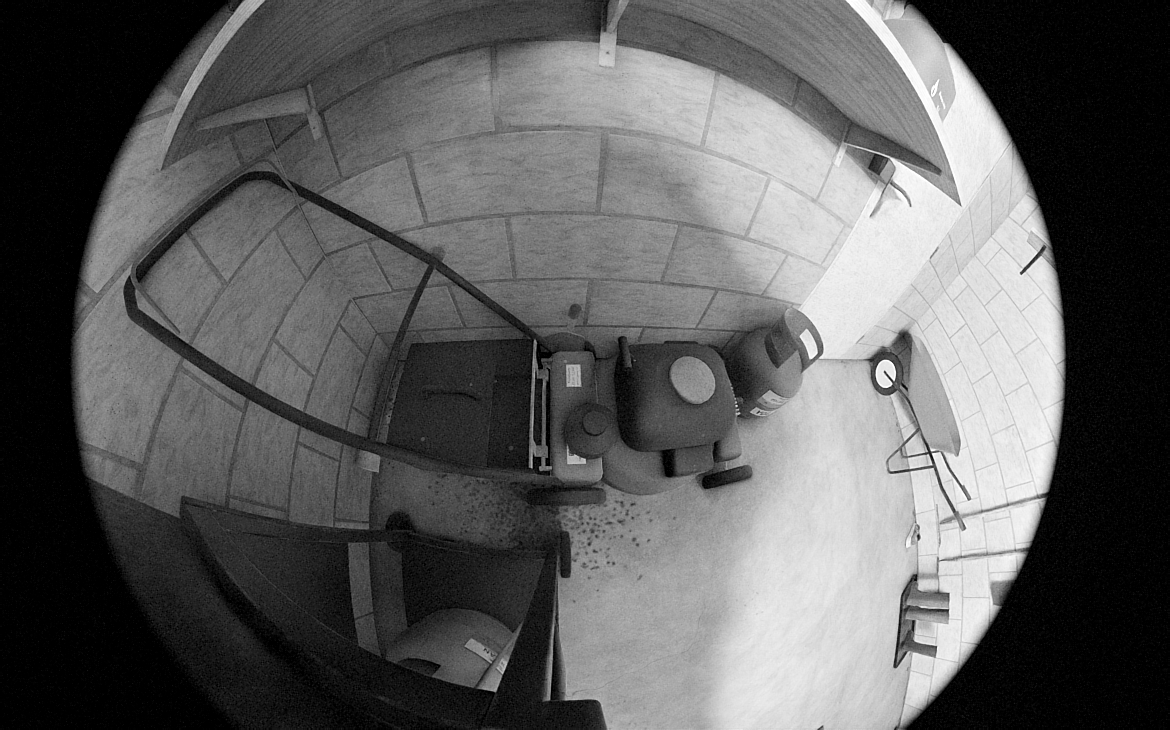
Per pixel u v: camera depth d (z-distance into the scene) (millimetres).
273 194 214
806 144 241
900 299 514
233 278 174
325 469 488
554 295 733
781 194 384
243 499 161
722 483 634
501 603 485
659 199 470
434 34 117
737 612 470
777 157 305
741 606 482
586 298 747
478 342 696
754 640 366
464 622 345
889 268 410
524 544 669
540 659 93
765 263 584
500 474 460
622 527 704
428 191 423
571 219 525
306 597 138
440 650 217
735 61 148
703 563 612
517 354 760
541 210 503
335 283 562
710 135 316
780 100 181
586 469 602
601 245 587
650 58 193
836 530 550
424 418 577
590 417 556
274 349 336
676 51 169
